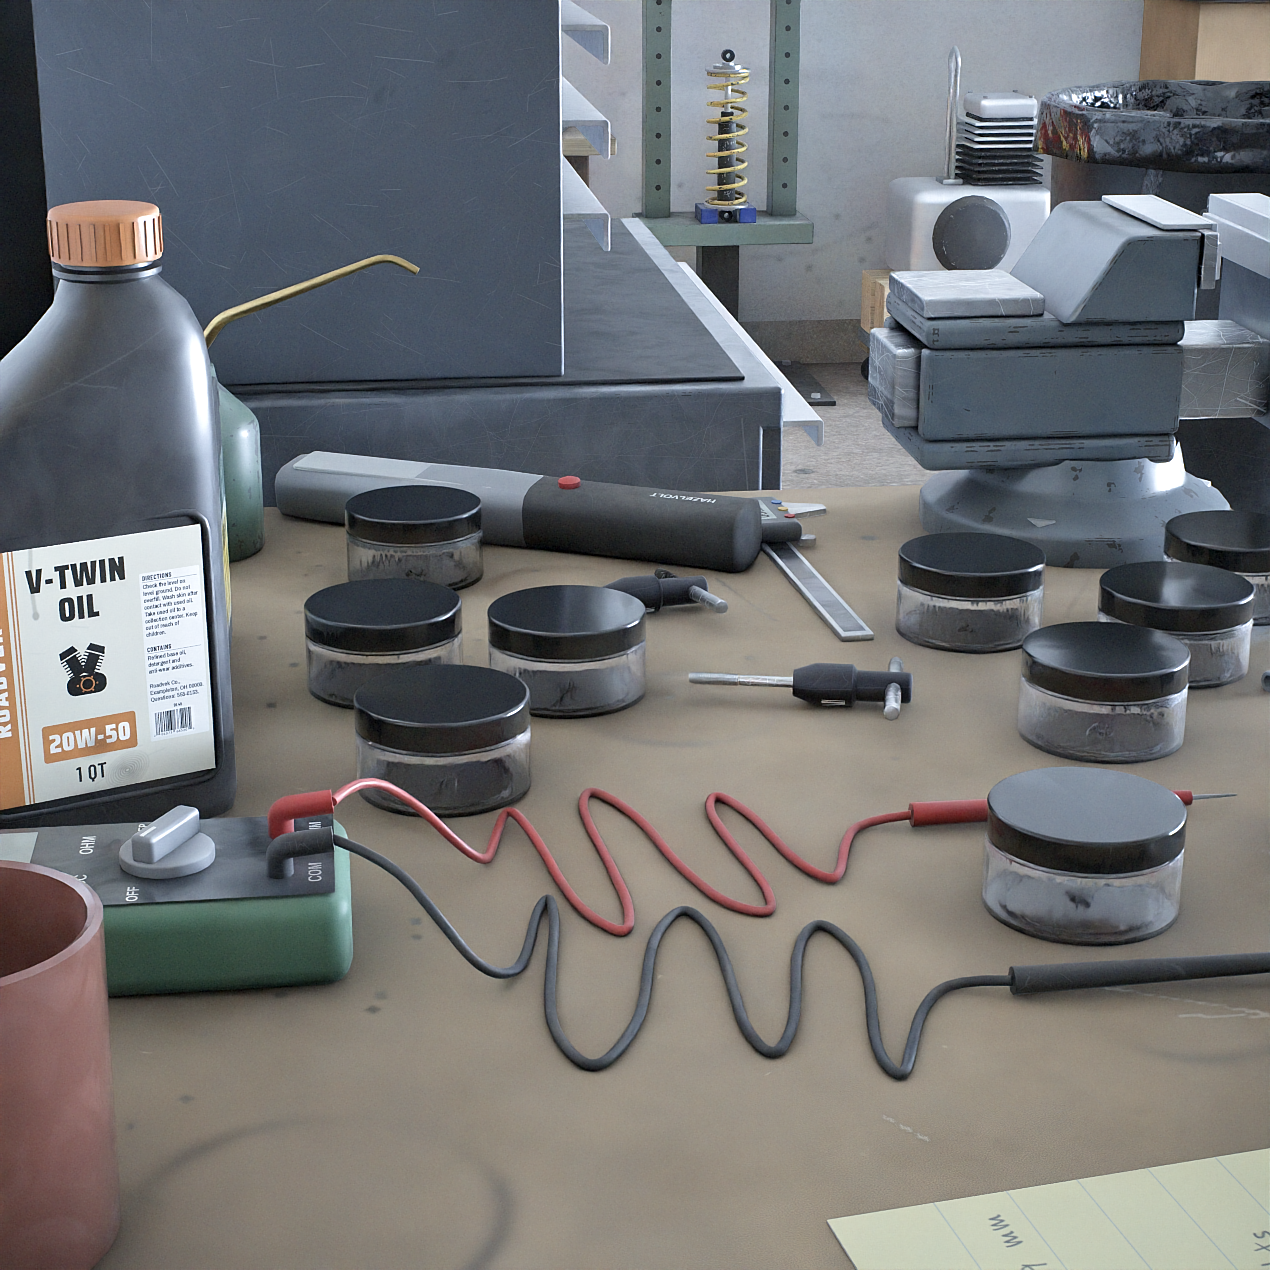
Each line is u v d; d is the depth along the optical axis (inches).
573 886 33.37
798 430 204.61
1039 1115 27.42
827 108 222.52
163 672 34.07
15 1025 22.69
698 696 40.71
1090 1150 26.69
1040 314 47.68
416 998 30.15
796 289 227.92
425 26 52.63
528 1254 24.72
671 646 43.21
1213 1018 29.67
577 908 32.47
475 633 43.88
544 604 40.59
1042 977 30.03
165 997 30.15
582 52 217.76
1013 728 39.29
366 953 31.36
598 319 62.28
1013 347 47.64
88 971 23.44
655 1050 28.88
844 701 39.96
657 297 65.24
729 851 34.53
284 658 42.53
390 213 53.90
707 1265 24.53
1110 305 46.98
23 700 33.10
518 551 48.88
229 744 35.27
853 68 221.60
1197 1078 28.24
